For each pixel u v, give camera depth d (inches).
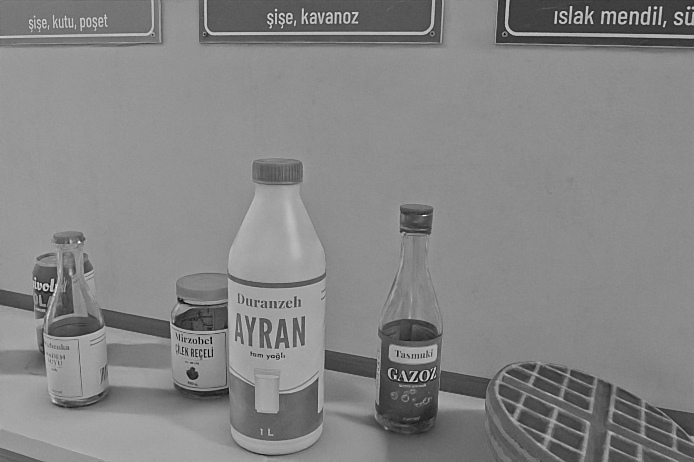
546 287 25.18
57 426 23.58
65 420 24.02
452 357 27.10
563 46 23.36
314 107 27.22
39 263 28.14
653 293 23.82
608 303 24.46
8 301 35.84
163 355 30.14
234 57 28.10
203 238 30.39
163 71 29.50
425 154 25.91
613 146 23.38
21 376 27.43
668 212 23.13
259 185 21.30
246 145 28.68
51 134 32.53
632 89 22.81
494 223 25.45
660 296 23.75
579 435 19.06
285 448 22.10
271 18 27.01
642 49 22.45
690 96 22.19
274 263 20.74
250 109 28.29
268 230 20.95
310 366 21.97
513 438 18.45
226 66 28.32
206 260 30.56
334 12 26.01
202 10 28.08
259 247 20.88
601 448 18.81
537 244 25.00
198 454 22.17
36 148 33.05
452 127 25.33
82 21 30.43
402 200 26.61
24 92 32.67
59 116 32.13
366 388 27.50
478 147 25.12
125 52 30.04
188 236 30.67
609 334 24.66
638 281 23.93
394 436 23.75
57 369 24.43
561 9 23.02
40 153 33.02
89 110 31.40
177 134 29.85
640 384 24.58
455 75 24.92
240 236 21.47
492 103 24.62
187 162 29.94
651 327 24.06
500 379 20.97
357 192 27.24
